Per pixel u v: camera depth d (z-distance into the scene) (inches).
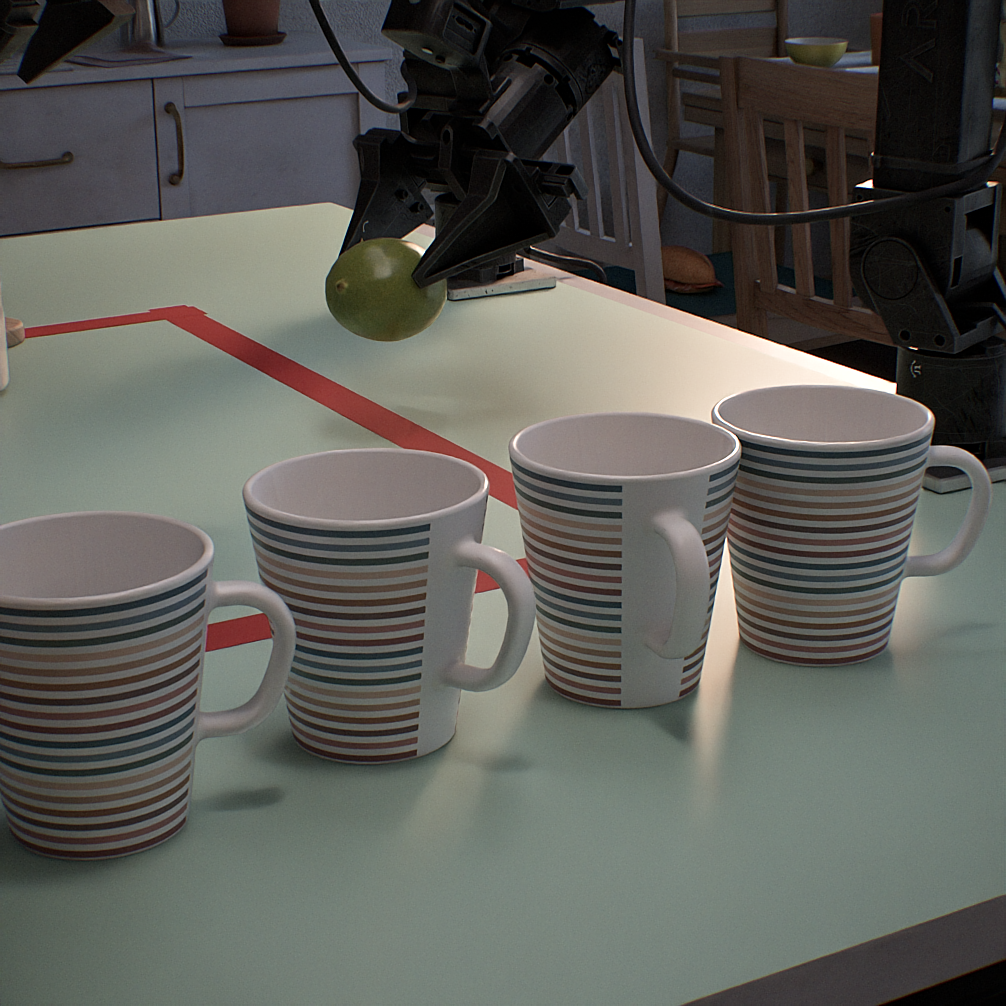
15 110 139.66
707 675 34.10
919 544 40.04
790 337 141.54
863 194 43.30
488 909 26.88
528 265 65.68
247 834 28.94
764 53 180.89
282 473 31.94
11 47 49.98
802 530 33.28
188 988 25.12
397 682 30.46
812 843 28.49
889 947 26.22
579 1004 24.70
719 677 34.01
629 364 53.31
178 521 29.35
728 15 185.65
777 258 189.25
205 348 55.43
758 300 125.40
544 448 33.91
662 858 28.14
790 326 141.28
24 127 140.29
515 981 25.21
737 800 29.77
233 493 43.53
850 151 141.26
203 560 27.80
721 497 31.99
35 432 48.04
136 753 27.73
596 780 30.44
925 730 31.95
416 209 48.26
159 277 64.09
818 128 143.59
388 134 47.79
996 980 28.07
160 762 28.08
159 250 68.10
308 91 150.03
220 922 26.63
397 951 25.91
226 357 54.48
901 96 42.42
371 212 47.19
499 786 30.29
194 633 27.90
